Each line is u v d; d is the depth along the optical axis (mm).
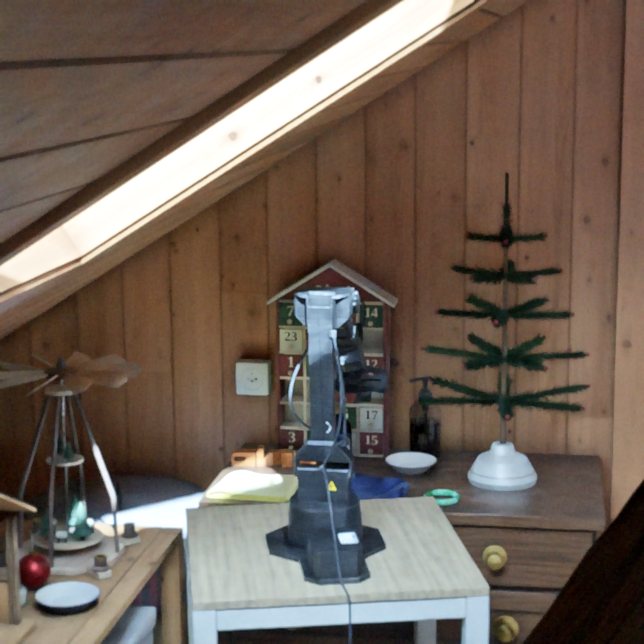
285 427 3234
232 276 3273
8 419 3424
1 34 489
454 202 3164
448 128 3136
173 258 3287
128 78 751
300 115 1958
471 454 3231
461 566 2443
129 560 2703
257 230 3244
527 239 2938
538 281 3167
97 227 2022
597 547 438
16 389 3407
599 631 402
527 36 3073
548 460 3180
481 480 2987
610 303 3152
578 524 2799
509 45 3082
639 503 445
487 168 3138
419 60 2652
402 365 3251
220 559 2485
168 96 923
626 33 3025
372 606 2337
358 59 1922
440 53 2931
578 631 411
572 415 3212
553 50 3070
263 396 3315
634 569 413
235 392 3324
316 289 2506
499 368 3217
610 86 3066
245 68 1036
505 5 2618
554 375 3201
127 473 3403
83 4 521
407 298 3220
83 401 3386
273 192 3222
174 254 3285
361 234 3209
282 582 2378
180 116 1080
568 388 3042
